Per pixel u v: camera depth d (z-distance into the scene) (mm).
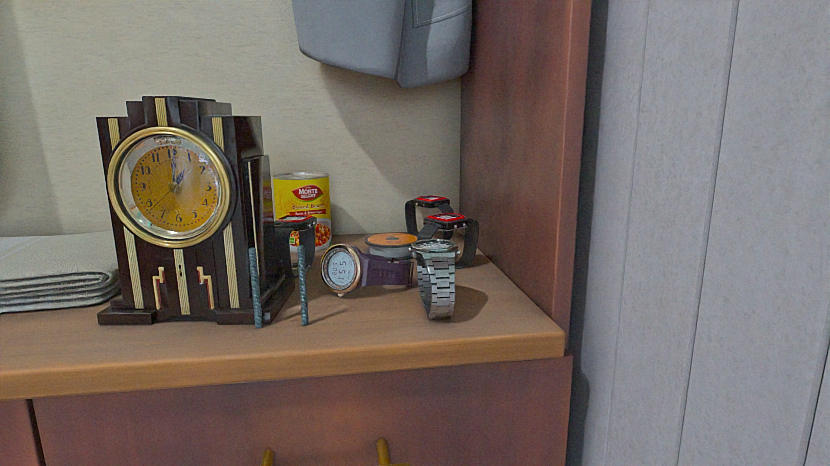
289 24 695
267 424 408
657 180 348
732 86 277
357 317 449
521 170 509
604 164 418
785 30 242
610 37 401
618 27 388
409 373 416
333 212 765
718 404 298
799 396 243
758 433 269
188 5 671
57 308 475
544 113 445
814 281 233
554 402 444
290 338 407
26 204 697
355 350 392
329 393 410
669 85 331
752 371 271
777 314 254
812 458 237
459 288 524
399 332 417
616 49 393
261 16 687
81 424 384
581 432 480
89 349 389
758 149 262
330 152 743
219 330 423
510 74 530
